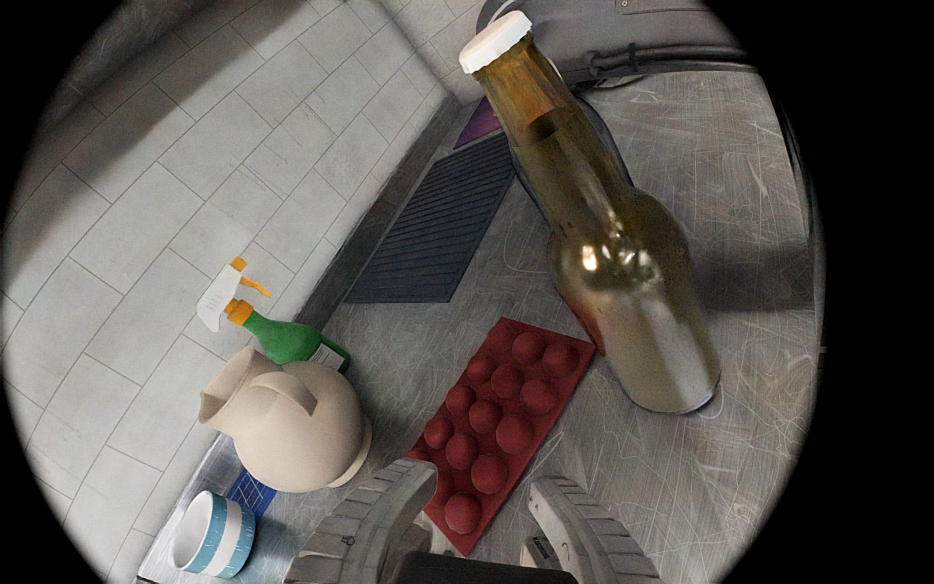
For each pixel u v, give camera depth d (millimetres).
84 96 458
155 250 540
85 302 474
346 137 778
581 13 231
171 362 548
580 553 102
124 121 509
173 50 553
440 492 296
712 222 291
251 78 645
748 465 181
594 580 89
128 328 511
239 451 350
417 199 776
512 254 455
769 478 168
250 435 337
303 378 367
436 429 337
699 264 279
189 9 535
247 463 345
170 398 543
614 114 492
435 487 169
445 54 904
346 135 778
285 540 403
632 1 207
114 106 498
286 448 331
